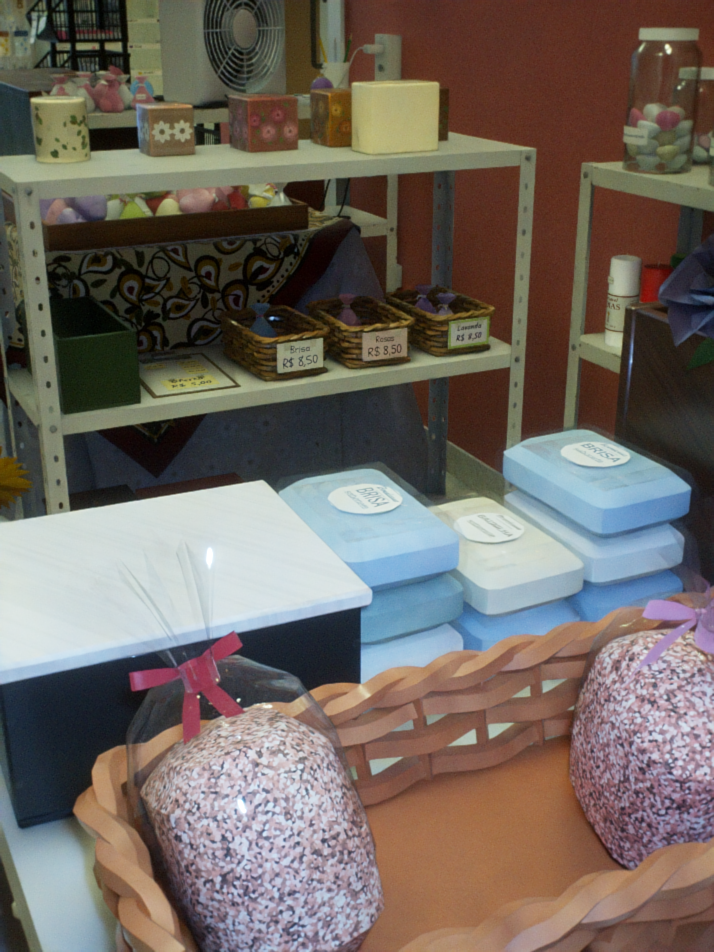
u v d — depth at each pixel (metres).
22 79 3.355
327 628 0.416
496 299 2.829
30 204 1.698
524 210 2.099
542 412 2.732
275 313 2.181
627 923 0.317
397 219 3.209
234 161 1.887
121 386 1.872
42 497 2.176
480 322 2.138
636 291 2.024
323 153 1.980
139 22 7.650
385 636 0.454
